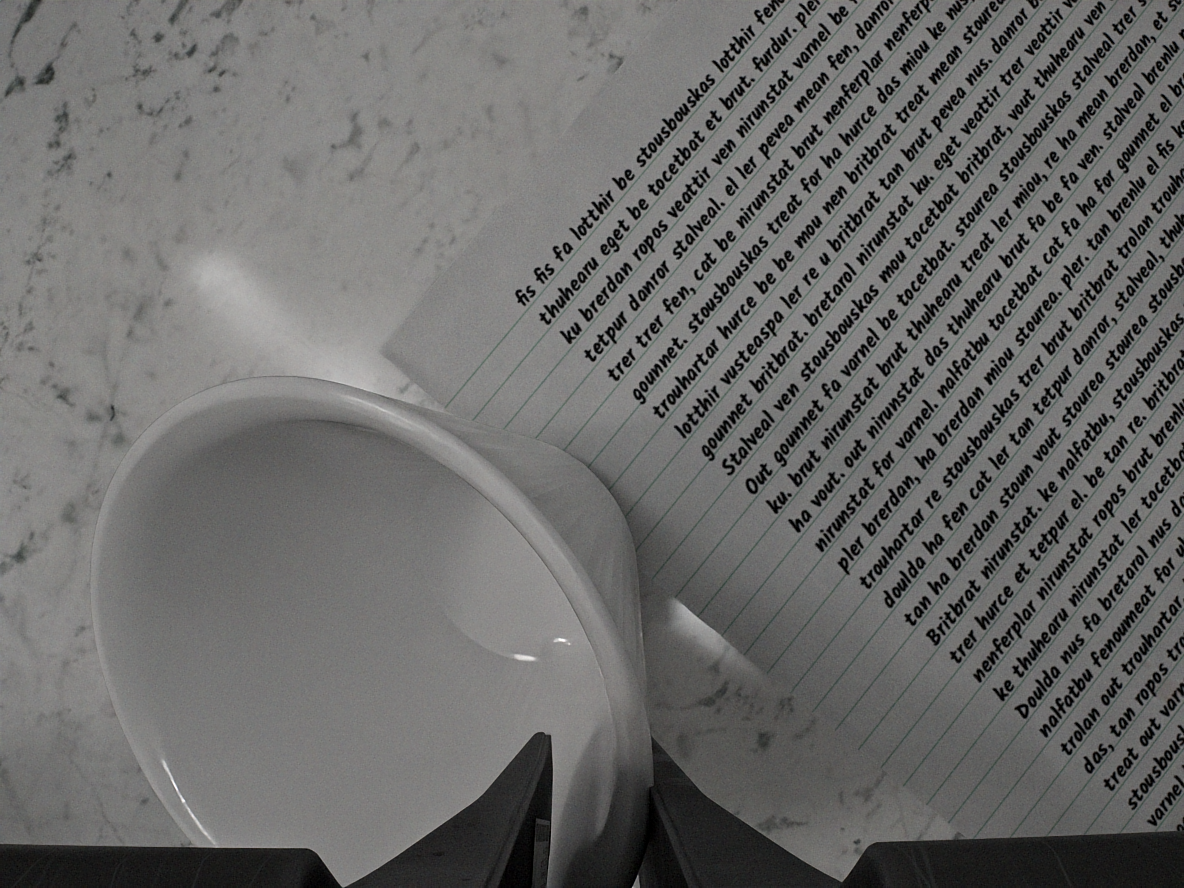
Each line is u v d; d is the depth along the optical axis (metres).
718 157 0.207
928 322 0.206
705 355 0.204
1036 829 0.200
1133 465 0.205
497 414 0.203
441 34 0.207
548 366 0.203
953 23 0.209
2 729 0.197
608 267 0.205
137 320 0.202
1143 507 0.204
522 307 0.204
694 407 0.203
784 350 0.205
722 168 0.206
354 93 0.206
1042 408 0.205
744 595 0.201
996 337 0.206
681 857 0.082
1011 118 0.208
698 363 0.204
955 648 0.202
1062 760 0.201
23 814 0.196
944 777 0.200
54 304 0.202
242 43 0.206
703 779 0.199
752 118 0.207
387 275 0.204
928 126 0.208
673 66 0.208
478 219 0.205
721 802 0.199
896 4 0.209
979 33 0.209
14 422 0.201
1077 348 0.206
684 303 0.205
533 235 0.205
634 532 0.202
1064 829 0.200
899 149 0.208
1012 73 0.209
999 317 0.206
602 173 0.206
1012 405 0.205
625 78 0.207
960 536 0.203
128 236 0.203
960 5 0.210
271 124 0.205
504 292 0.204
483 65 0.207
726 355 0.204
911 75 0.209
